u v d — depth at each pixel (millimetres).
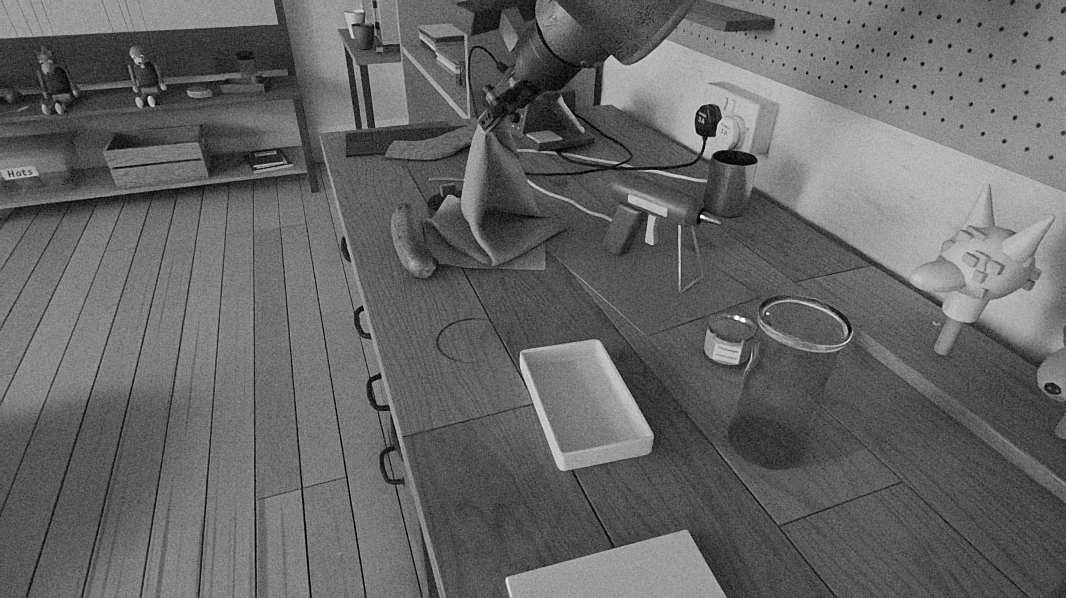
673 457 558
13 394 1922
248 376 2004
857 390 636
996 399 602
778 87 988
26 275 2498
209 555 1473
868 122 844
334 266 2585
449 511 507
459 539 485
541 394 619
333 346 2139
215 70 3075
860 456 562
